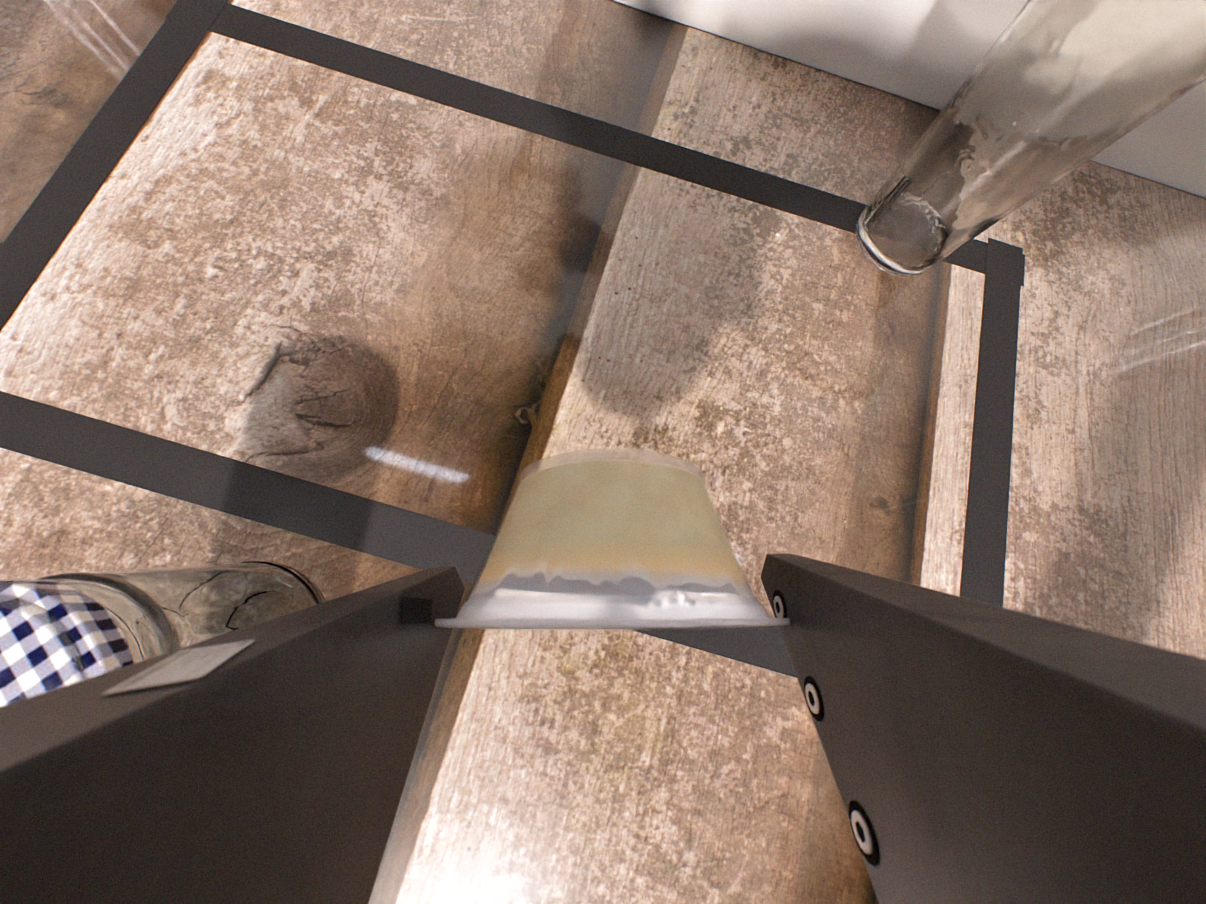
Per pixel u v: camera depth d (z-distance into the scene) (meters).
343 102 0.282
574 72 0.306
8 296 0.234
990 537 0.259
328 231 0.261
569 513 0.086
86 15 0.278
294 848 0.054
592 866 0.204
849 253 0.295
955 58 0.301
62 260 0.242
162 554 0.215
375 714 0.073
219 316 0.243
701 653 0.229
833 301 0.285
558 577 0.084
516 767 0.209
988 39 0.287
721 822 0.213
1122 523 0.270
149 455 0.224
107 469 0.220
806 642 0.089
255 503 0.224
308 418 0.236
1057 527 0.265
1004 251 0.308
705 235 0.287
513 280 0.266
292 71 0.283
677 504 0.090
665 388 0.260
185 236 0.252
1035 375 0.288
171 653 0.053
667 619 0.067
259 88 0.278
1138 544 0.268
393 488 0.232
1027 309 0.299
